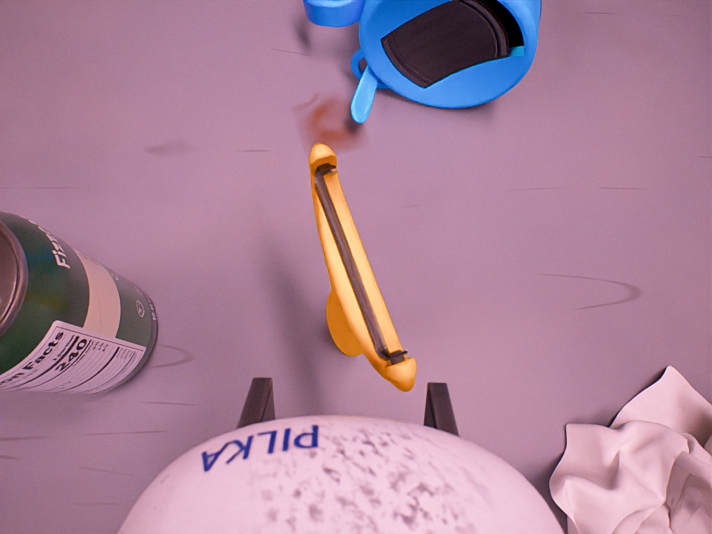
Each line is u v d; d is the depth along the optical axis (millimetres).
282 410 266
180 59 325
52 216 292
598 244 298
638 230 301
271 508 61
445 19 262
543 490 259
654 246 299
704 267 296
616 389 275
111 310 210
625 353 280
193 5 337
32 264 165
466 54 281
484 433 266
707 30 344
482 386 273
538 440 266
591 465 249
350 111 318
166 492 71
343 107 319
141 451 258
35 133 307
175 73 322
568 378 275
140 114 313
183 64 324
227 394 268
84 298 187
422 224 298
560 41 338
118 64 322
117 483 254
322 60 328
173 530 62
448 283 288
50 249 175
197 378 269
